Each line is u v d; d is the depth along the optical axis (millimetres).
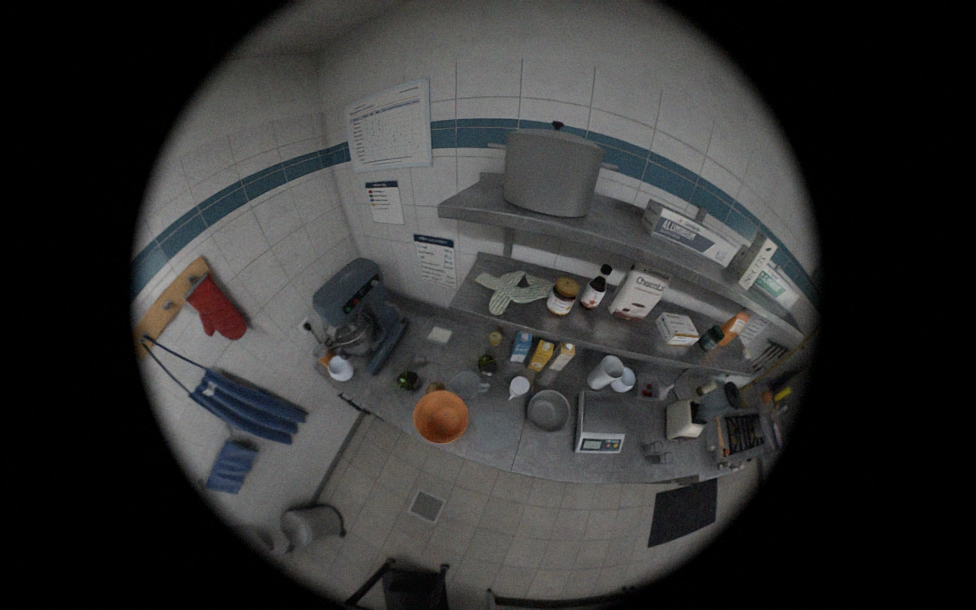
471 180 591
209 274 258
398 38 257
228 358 355
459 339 1066
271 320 583
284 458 531
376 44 269
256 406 426
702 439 425
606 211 422
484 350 1017
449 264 886
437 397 689
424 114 459
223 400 266
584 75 257
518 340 850
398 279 1114
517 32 214
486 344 1045
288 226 590
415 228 811
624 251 295
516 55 271
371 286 795
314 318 843
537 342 1020
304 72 278
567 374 898
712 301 464
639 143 322
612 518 619
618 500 735
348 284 700
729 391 304
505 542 628
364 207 819
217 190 228
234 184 286
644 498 657
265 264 521
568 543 543
